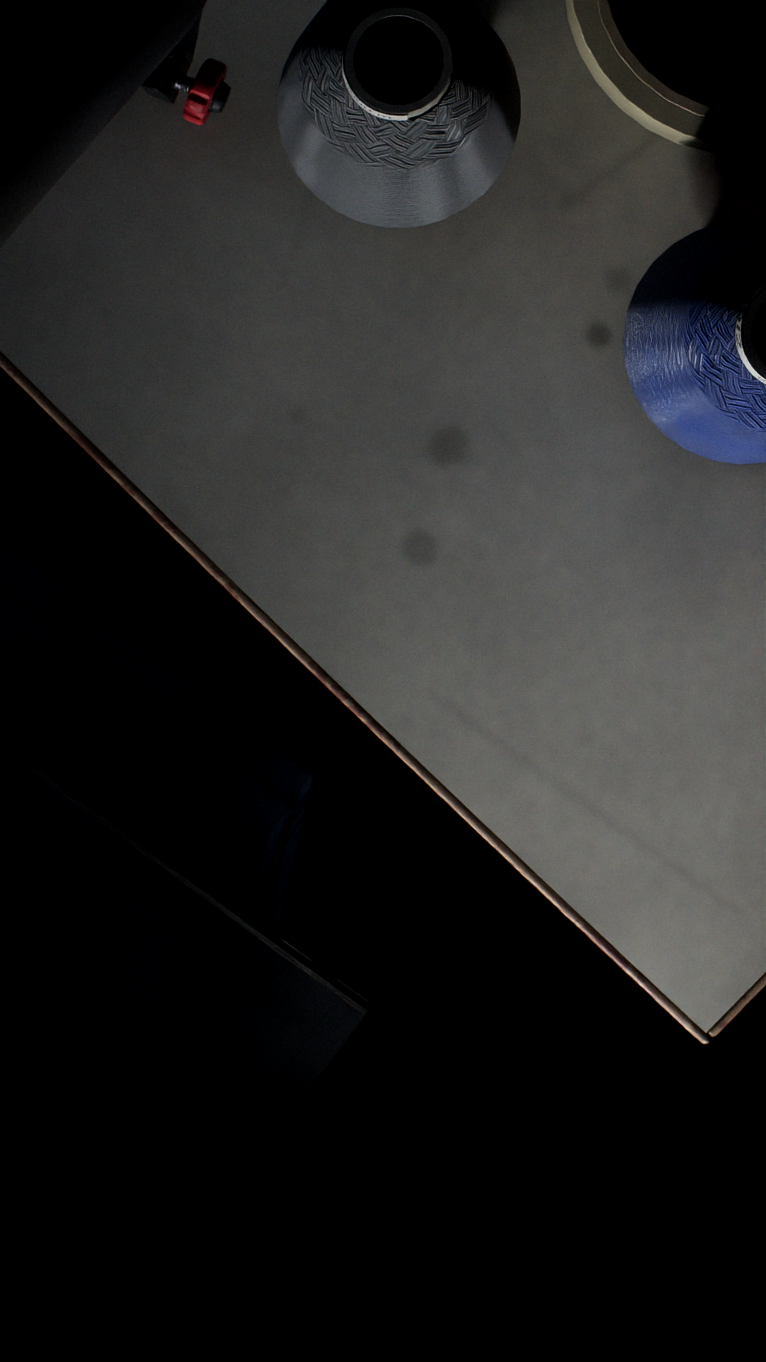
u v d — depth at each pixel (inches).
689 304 26.82
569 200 30.35
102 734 54.15
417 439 30.19
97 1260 36.75
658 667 30.55
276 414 30.00
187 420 29.88
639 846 30.56
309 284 30.02
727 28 30.54
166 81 28.89
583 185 30.37
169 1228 36.87
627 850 30.54
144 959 36.78
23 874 36.56
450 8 26.21
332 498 30.09
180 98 29.81
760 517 30.67
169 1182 36.86
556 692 30.42
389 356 30.14
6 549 54.28
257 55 29.90
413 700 30.23
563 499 30.40
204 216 29.86
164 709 54.47
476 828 30.36
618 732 30.51
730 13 30.54
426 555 30.22
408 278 30.15
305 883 42.80
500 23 30.23
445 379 30.22
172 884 36.81
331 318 30.05
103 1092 36.73
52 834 36.60
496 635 30.33
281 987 37.02
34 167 14.79
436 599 30.24
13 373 29.65
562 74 30.32
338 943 40.37
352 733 44.55
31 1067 36.61
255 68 29.90
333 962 39.00
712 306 26.59
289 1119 37.09
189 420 29.88
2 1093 36.56
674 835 30.60
